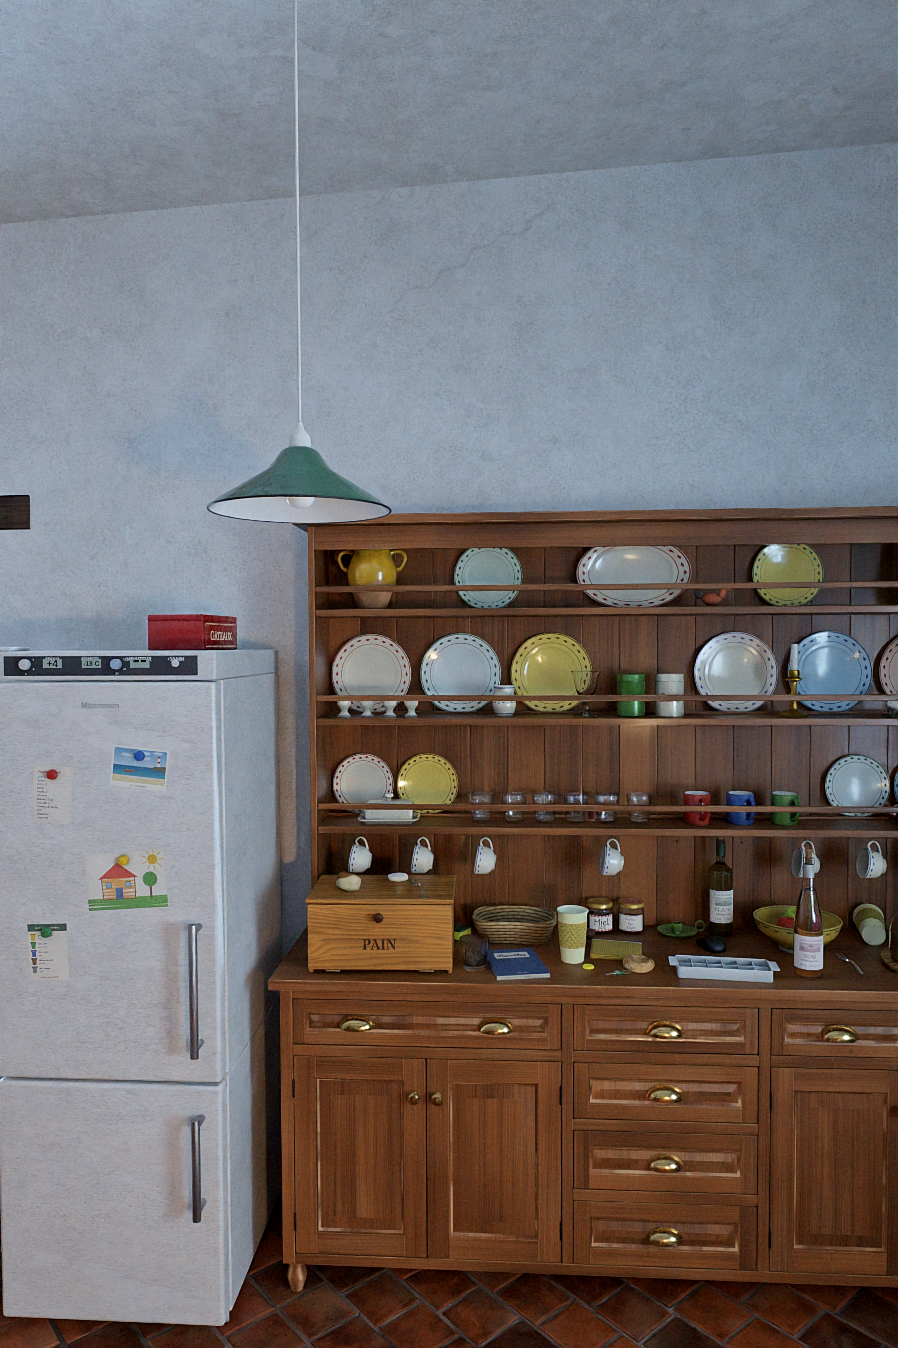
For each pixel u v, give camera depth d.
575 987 2.419
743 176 2.842
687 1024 2.436
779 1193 2.430
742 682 2.870
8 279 3.004
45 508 3.024
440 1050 2.474
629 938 2.805
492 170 2.839
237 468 2.978
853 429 2.848
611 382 2.890
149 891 2.324
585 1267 2.470
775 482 2.869
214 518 2.989
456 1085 2.484
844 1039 2.377
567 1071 2.454
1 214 2.938
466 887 2.966
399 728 2.962
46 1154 2.368
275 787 2.894
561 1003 2.449
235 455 2.977
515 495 2.923
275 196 2.923
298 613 2.982
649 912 2.931
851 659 2.848
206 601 3.000
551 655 2.911
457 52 2.267
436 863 2.970
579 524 2.676
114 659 2.298
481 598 2.908
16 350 3.011
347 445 2.952
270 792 2.832
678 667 2.897
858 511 2.580
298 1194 2.516
